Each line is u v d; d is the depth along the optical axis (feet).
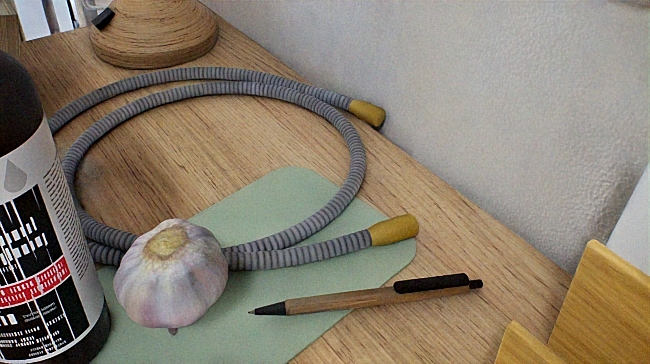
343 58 1.737
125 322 1.120
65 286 0.925
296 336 1.100
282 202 1.390
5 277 0.844
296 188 1.429
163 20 1.866
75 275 0.941
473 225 1.344
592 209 1.196
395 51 1.531
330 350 1.084
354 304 1.133
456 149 1.472
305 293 1.179
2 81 0.747
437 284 1.157
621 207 1.138
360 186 1.447
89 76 1.850
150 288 0.905
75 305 0.959
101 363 1.050
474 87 1.346
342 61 1.747
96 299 1.020
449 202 1.404
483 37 1.271
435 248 1.287
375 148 1.568
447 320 1.138
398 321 1.136
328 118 1.640
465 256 1.269
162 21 1.865
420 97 1.514
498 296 1.185
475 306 1.165
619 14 1.004
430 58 1.432
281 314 1.116
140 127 1.634
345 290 1.186
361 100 1.738
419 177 1.476
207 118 1.671
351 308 1.144
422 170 1.498
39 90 1.783
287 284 1.197
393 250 1.273
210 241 0.998
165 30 1.863
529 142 1.270
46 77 1.843
